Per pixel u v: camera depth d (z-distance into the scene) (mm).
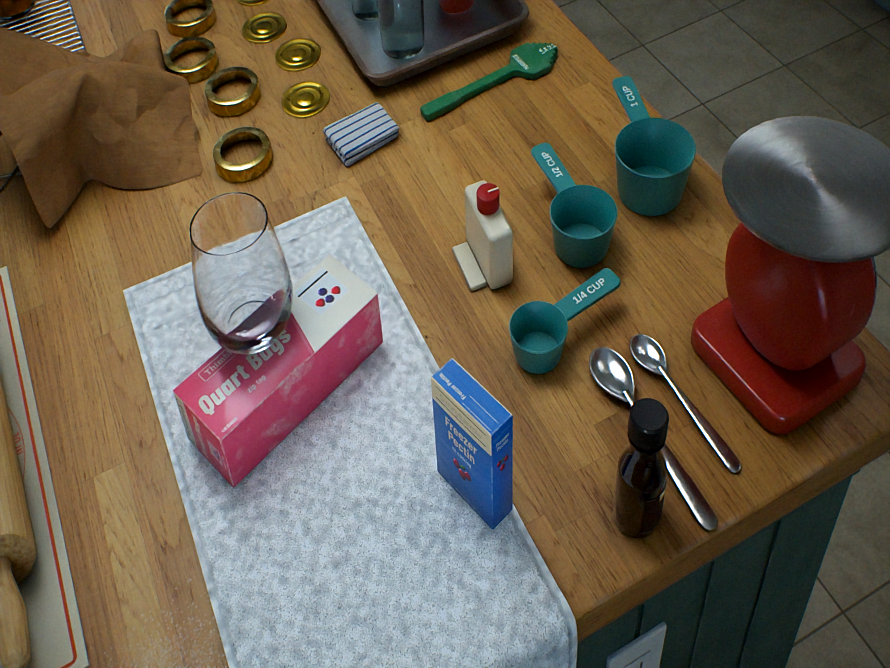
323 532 814
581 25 2987
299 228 1054
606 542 794
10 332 988
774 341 843
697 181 1061
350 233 1043
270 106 1205
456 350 935
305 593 779
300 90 1219
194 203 1099
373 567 789
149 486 862
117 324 989
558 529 804
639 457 743
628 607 791
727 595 965
